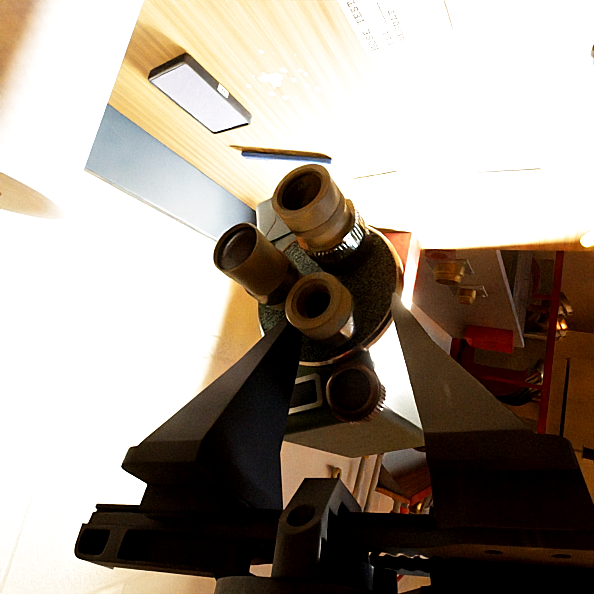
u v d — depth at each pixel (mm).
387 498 1696
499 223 627
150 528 119
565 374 4408
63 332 539
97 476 598
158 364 673
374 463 1527
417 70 366
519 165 470
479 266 1122
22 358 500
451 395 93
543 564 79
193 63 413
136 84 483
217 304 779
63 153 244
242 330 848
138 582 677
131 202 606
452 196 577
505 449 77
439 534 80
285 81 419
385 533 87
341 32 344
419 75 371
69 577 575
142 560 118
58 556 559
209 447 107
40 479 530
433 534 81
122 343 614
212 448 108
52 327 528
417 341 118
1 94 209
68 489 563
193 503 111
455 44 330
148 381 660
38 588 540
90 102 259
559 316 2835
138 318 634
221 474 111
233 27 365
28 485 518
